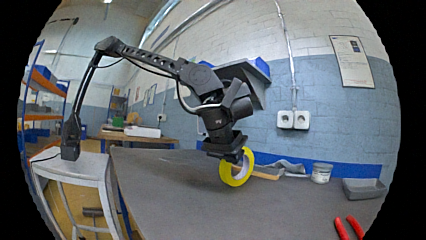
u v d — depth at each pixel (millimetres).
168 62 317
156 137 1080
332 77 421
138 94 2815
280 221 181
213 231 166
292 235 132
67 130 335
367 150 260
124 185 266
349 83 347
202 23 1258
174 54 1635
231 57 909
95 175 343
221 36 1008
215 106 285
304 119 513
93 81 4153
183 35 1549
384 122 175
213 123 293
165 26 2333
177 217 195
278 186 363
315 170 367
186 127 1216
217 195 307
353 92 336
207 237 150
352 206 130
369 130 262
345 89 370
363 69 264
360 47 242
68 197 747
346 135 365
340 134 390
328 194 241
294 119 537
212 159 734
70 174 267
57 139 1177
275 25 644
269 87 689
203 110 287
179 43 1588
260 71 576
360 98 305
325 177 326
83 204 823
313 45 479
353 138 334
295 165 507
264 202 267
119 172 334
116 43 345
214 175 465
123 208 609
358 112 318
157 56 322
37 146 541
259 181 417
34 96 1643
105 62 4449
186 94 1252
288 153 580
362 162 274
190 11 1569
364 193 125
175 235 146
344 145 368
